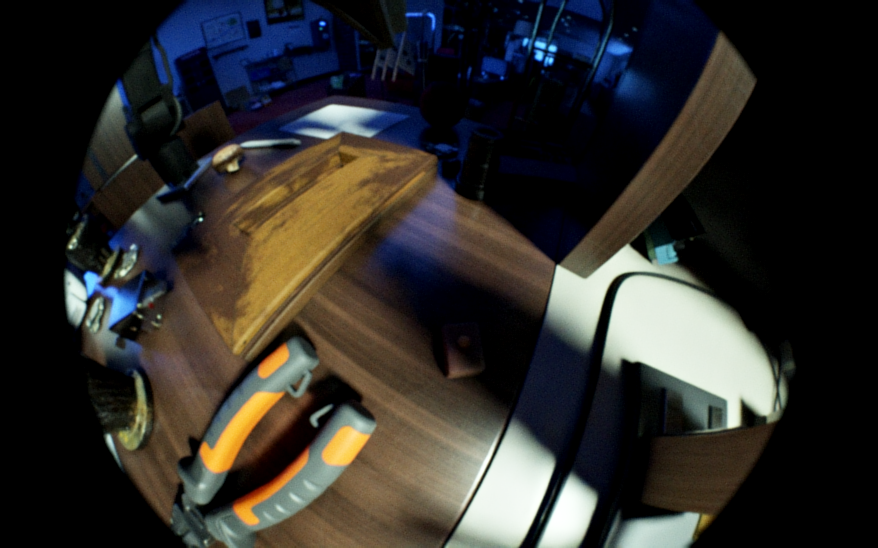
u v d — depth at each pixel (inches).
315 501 2.63
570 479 3.17
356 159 6.96
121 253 4.60
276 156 9.16
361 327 4.83
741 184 4.46
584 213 5.92
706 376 4.37
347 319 4.90
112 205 12.55
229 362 3.83
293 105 104.80
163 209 6.56
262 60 96.50
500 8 196.15
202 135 24.24
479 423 3.88
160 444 2.06
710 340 5.22
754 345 5.02
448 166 8.61
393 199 6.64
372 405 3.91
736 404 3.47
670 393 3.65
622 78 5.73
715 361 4.68
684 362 4.73
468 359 4.19
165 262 4.98
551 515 2.58
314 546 2.01
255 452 2.90
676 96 2.09
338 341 4.57
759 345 5.00
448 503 2.93
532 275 6.17
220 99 92.65
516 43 97.16
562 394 4.28
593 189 5.88
